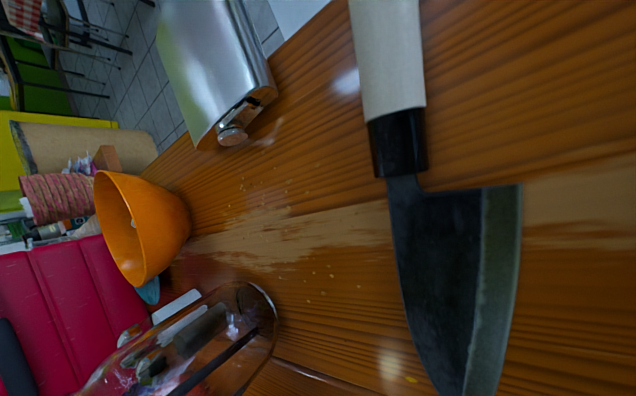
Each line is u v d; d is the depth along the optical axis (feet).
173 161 0.766
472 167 0.295
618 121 0.220
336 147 0.401
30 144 5.076
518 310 0.302
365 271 0.427
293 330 0.599
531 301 0.292
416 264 0.340
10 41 10.252
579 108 0.232
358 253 0.426
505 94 0.261
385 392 0.467
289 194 0.493
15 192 10.008
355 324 0.471
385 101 0.276
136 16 6.283
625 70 0.211
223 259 0.725
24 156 5.151
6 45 6.816
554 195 0.257
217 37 0.398
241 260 0.665
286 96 0.438
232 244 0.673
